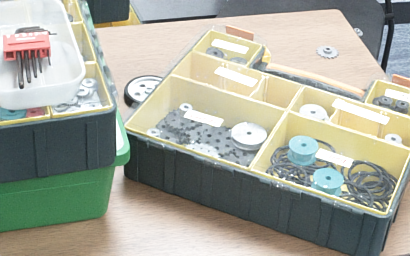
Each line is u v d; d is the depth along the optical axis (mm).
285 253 1193
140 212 1221
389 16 2418
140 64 1521
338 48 1645
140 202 1238
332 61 1605
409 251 1225
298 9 2321
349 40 1674
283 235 1221
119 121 1158
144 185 1269
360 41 1676
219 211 1245
